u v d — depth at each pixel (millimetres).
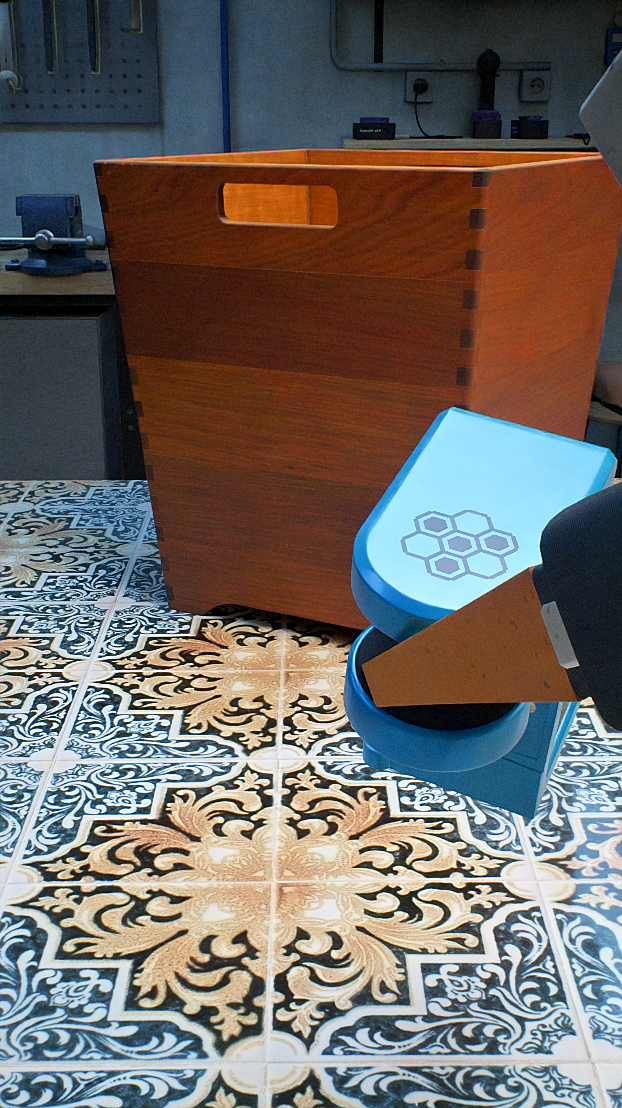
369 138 3399
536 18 3561
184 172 876
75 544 1177
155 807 735
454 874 670
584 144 3320
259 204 1080
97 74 3595
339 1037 554
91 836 706
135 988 585
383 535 322
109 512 1270
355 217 827
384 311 841
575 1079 530
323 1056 543
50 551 1159
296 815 726
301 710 852
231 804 738
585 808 733
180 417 952
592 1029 559
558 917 635
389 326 843
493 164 1061
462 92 3618
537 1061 540
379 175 809
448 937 620
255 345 898
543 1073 533
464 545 320
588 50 3588
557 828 713
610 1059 541
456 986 585
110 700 867
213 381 926
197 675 905
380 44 3527
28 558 1141
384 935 621
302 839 702
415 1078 531
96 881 665
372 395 867
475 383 837
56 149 3655
